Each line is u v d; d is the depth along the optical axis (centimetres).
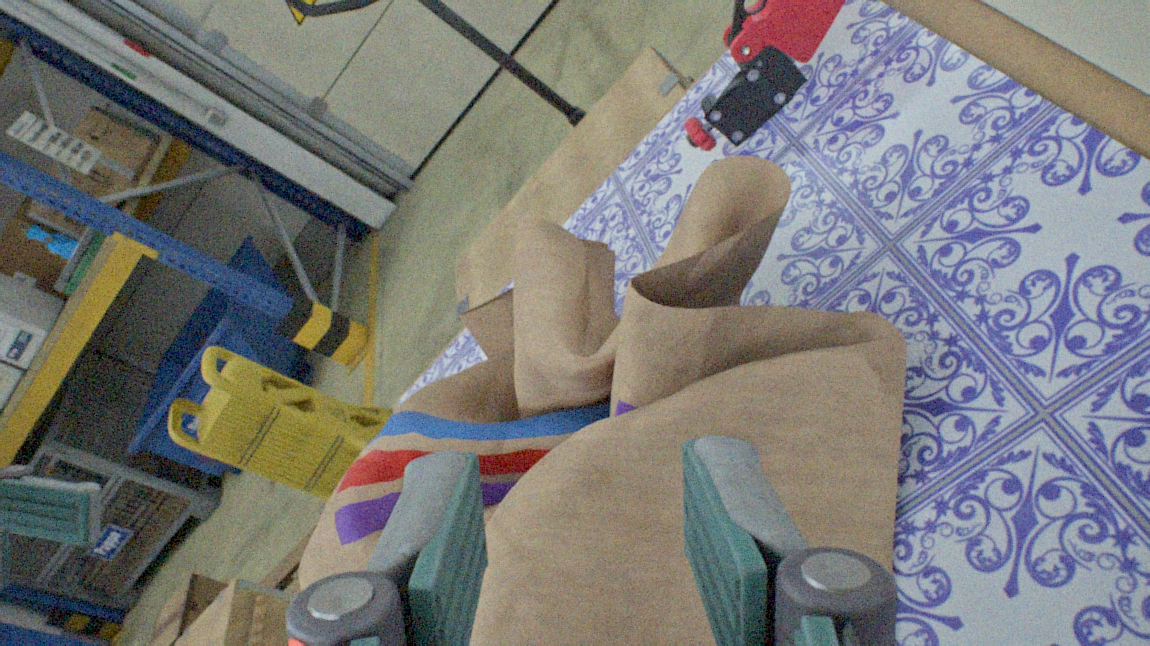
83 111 399.4
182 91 379.9
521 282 27.2
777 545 10.7
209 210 445.1
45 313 358.6
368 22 379.6
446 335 307.3
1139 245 19.8
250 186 440.0
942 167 25.8
